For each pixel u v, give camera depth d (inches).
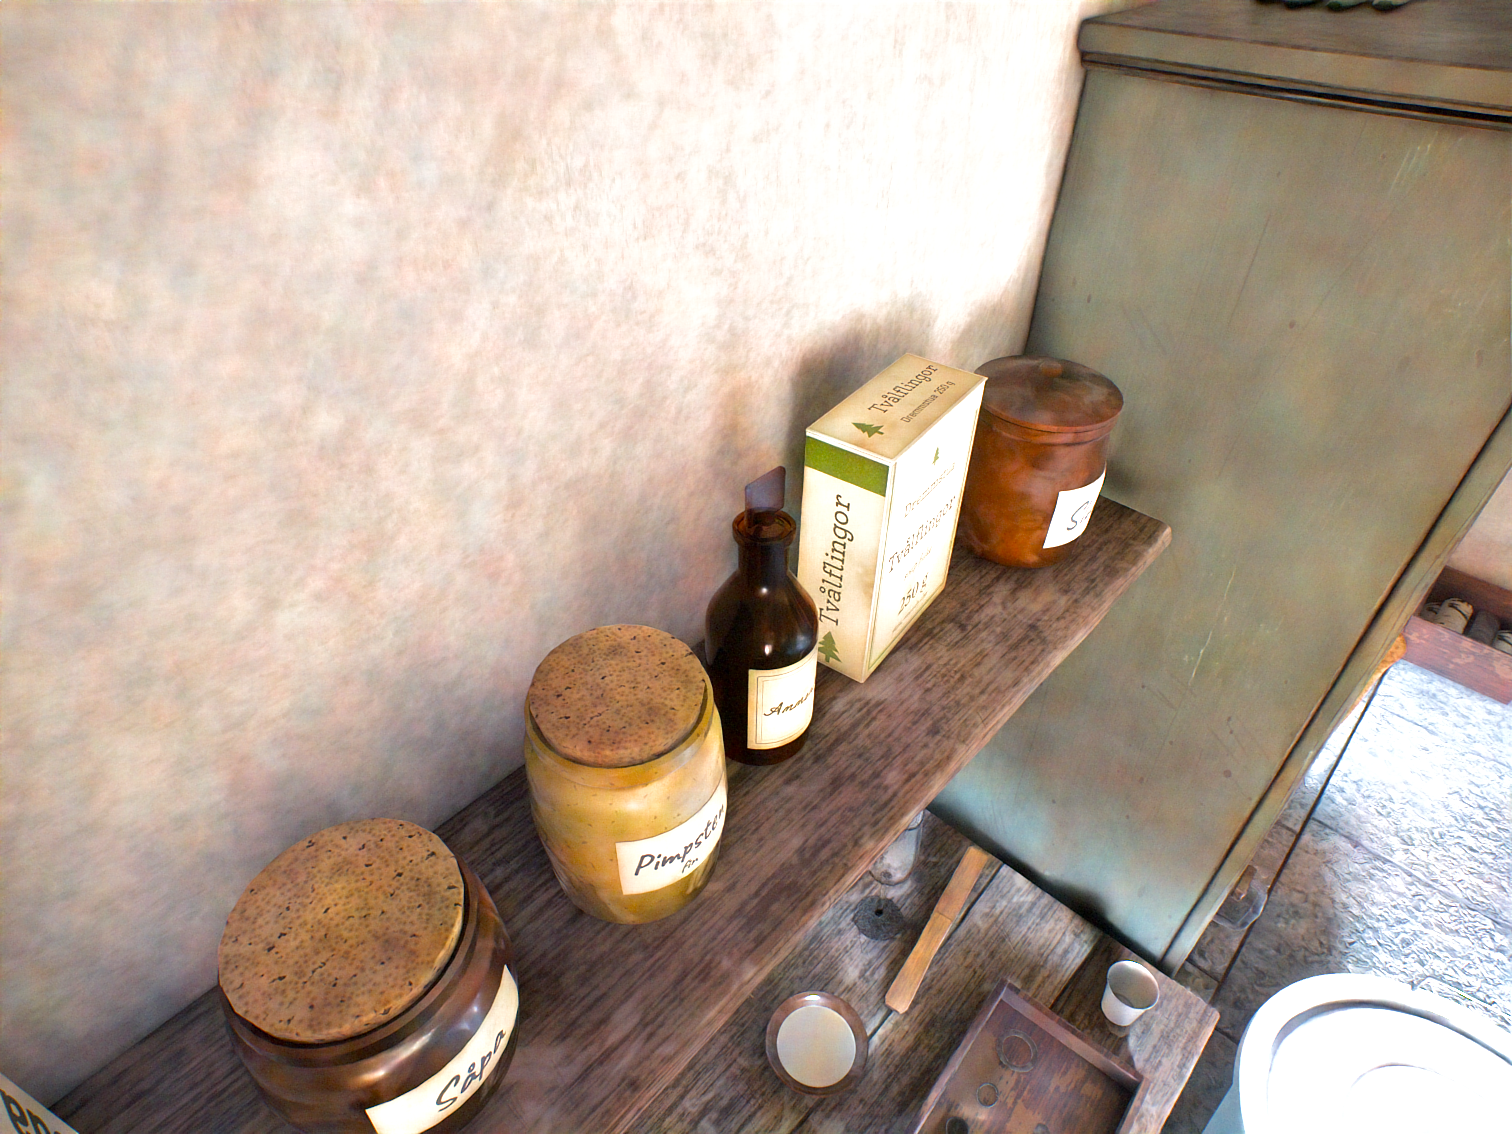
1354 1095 47.70
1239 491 28.84
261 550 13.94
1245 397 27.34
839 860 19.27
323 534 14.62
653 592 22.10
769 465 23.37
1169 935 40.61
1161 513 31.10
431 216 13.55
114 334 11.19
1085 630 25.39
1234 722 33.01
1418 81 20.63
